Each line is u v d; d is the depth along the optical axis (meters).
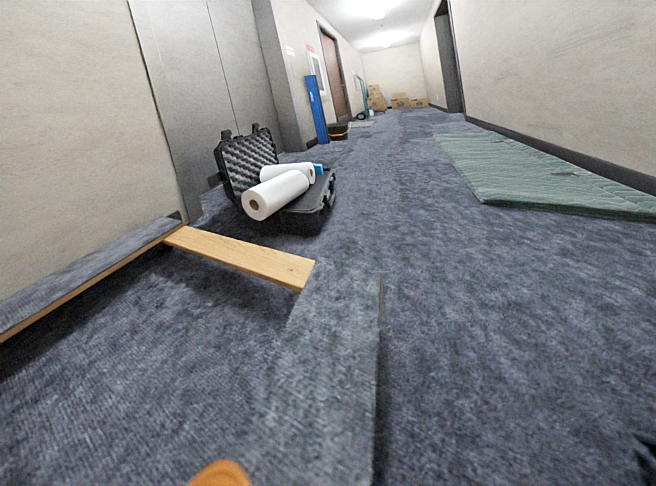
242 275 0.524
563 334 0.327
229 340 0.377
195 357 0.357
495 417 0.254
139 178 0.697
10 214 0.467
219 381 0.321
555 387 0.272
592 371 0.283
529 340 0.324
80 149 0.582
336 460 0.180
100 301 0.498
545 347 0.314
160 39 1.031
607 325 0.331
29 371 0.367
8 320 0.361
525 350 0.313
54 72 0.561
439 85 3.575
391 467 0.229
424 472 0.223
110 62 0.675
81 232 0.559
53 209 0.523
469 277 0.443
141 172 0.705
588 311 0.354
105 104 0.647
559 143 0.984
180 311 0.446
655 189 0.610
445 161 1.154
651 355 0.291
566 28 0.835
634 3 0.594
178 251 0.651
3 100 0.482
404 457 0.234
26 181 0.493
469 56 1.943
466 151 1.231
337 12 2.913
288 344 0.272
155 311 0.453
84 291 0.535
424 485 0.216
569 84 0.868
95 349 0.390
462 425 0.251
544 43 0.968
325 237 0.631
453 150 1.276
